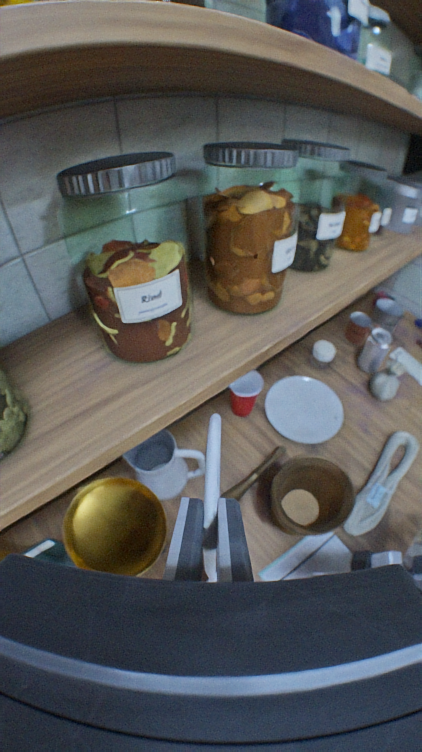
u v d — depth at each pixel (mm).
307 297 373
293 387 748
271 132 377
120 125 255
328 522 436
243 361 298
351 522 499
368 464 602
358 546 483
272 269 294
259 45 96
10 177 222
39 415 257
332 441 650
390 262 457
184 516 97
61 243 308
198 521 94
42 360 308
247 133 356
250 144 238
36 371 296
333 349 771
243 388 706
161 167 176
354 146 512
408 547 464
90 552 392
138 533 420
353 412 700
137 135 275
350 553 472
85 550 392
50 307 349
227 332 328
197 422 700
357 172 371
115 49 75
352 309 993
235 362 297
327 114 409
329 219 344
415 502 527
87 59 81
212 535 105
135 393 273
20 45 50
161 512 428
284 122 376
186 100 274
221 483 596
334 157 285
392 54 362
